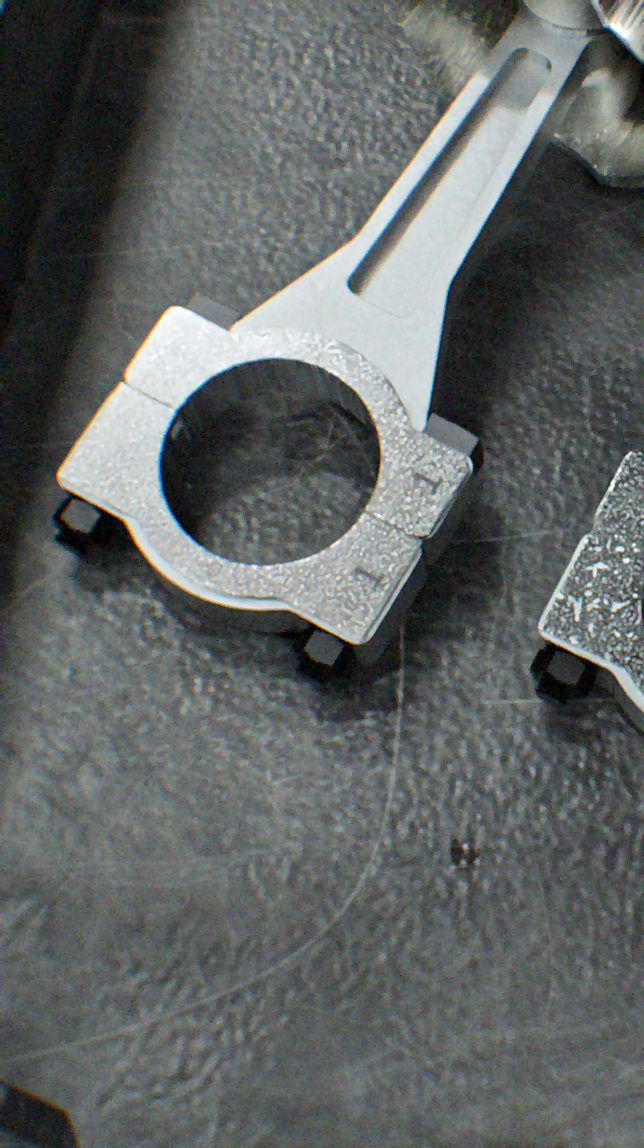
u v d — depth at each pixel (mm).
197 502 547
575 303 584
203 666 526
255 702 523
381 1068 486
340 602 513
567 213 598
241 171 594
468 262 551
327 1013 490
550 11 556
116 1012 486
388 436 527
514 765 522
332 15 622
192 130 599
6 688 519
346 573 516
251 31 617
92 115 598
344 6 624
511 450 562
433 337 538
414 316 540
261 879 503
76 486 522
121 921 496
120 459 525
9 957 490
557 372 574
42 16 564
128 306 571
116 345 565
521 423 566
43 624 528
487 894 507
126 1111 477
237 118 602
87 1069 480
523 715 528
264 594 514
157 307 572
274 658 529
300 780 515
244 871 504
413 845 510
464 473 524
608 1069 490
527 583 545
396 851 509
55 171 586
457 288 552
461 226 554
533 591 544
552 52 565
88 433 527
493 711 528
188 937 496
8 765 510
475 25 604
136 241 581
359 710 525
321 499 550
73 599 531
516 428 565
